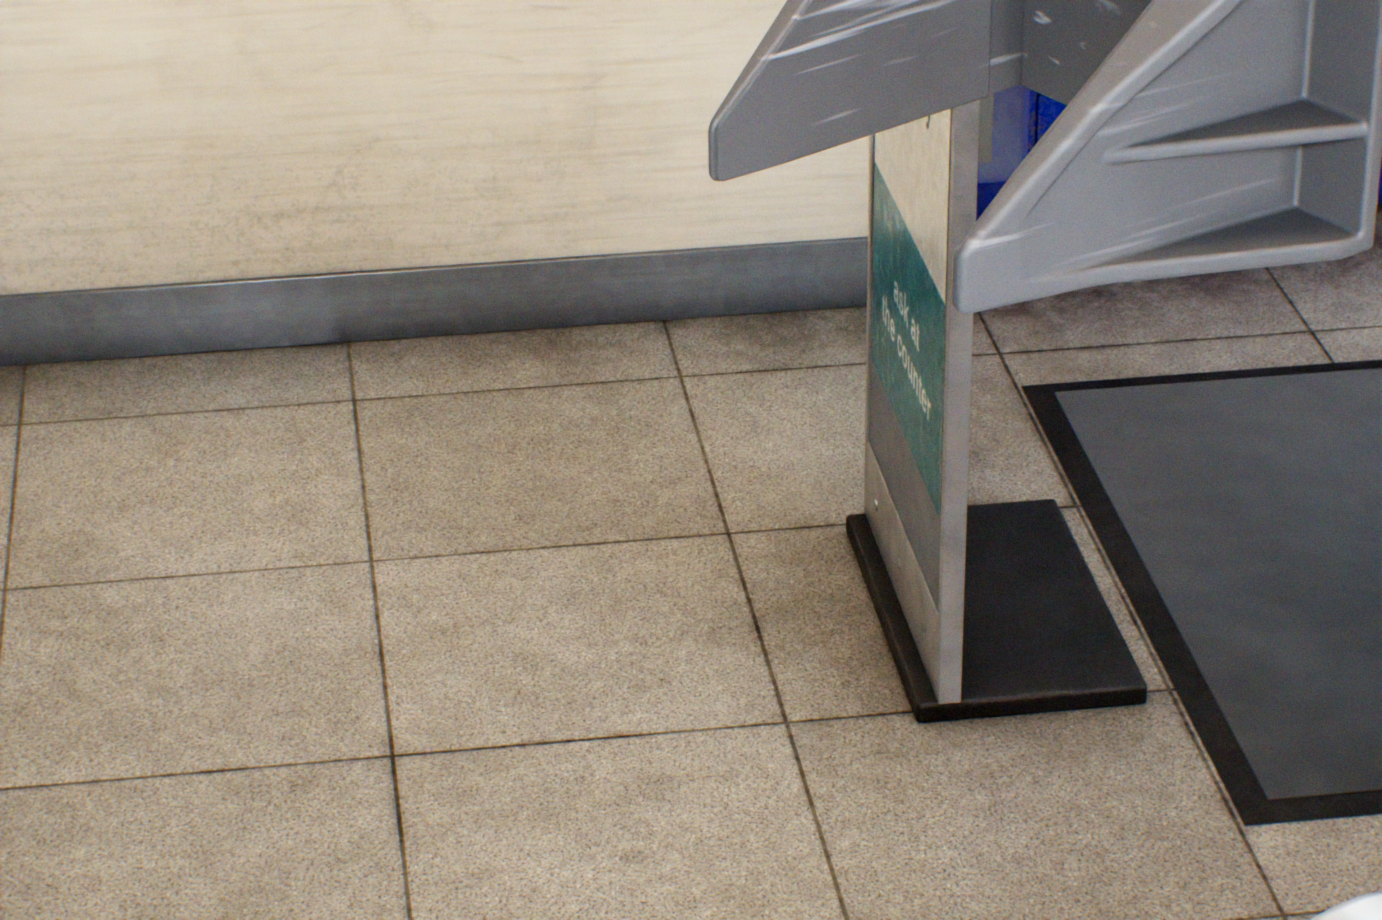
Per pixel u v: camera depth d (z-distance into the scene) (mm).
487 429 3278
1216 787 2701
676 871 2604
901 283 2808
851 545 3058
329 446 3249
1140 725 2785
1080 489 3152
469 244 3430
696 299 3487
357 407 3323
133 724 2802
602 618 2950
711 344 3443
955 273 571
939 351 2664
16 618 2961
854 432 3264
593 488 3167
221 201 3369
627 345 3443
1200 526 3078
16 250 3362
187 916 2557
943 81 653
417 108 3351
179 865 2618
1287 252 588
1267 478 3160
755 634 2923
